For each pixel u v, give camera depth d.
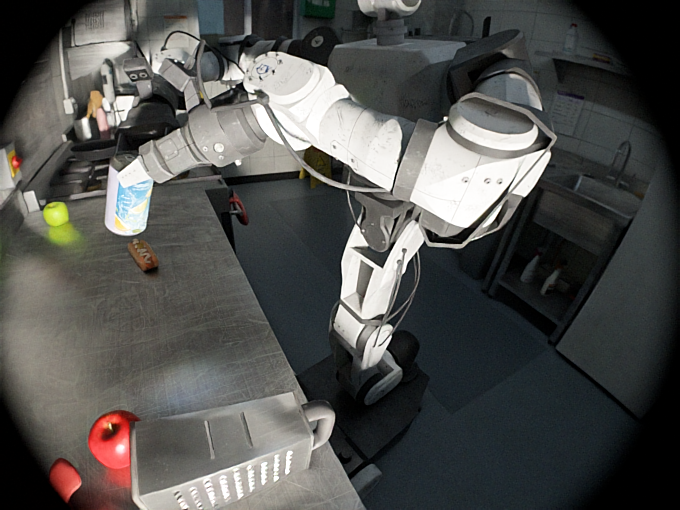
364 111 0.318
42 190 0.984
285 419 0.352
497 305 2.113
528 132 0.238
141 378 0.474
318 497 0.359
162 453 0.290
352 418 1.198
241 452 0.309
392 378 1.190
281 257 2.415
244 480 0.323
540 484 1.133
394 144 0.289
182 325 0.578
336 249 2.573
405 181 0.290
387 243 0.785
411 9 0.475
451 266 2.488
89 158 1.295
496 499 1.093
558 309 1.832
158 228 0.875
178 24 2.522
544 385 1.564
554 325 1.971
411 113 0.514
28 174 0.967
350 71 0.552
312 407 0.370
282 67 0.340
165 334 0.556
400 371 1.225
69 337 0.522
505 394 1.514
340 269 2.335
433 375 1.594
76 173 1.287
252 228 2.771
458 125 0.252
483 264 2.265
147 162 0.388
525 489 1.120
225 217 1.314
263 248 2.505
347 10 3.140
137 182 0.422
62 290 0.623
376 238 0.808
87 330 0.541
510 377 1.605
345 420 1.189
